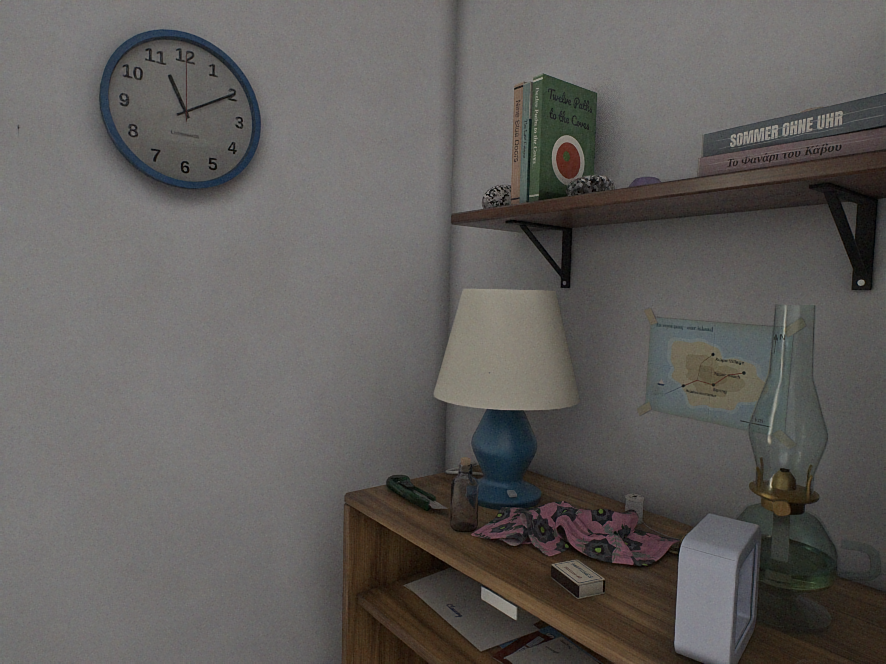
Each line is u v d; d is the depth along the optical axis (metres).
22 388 0.870
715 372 0.863
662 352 0.930
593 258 1.032
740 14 0.827
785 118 0.641
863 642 0.587
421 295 1.303
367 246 1.211
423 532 0.831
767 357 0.806
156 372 0.981
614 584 0.693
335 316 1.177
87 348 0.918
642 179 0.849
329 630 1.215
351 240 1.188
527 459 0.944
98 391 0.931
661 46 0.922
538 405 0.864
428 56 1.273
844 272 0.733
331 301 1.169
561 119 0.935
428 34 1.269
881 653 0.569
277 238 1.093
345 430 1.208
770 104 0.798
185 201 0.991
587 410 1.049
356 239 1.195
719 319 0.859
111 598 0.961
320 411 1.170
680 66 0.898
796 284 0.777
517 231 1.144
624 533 0.816
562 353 0.911
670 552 0.777
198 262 1.010
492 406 0.862
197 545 1.040
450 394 0.906
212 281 1.027
